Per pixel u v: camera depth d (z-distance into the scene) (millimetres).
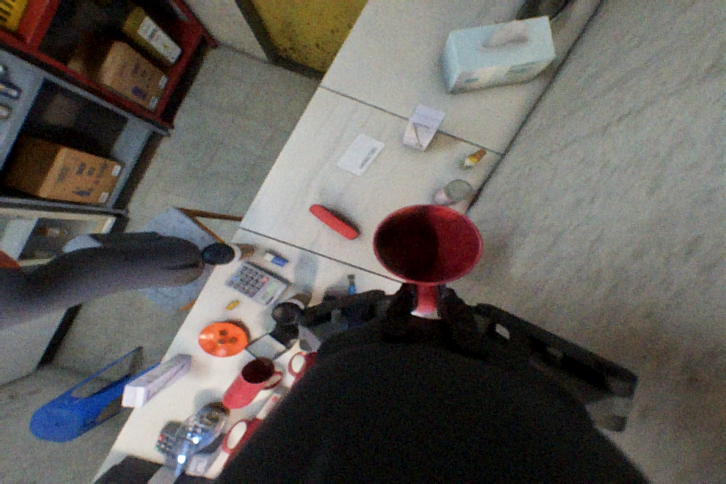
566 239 198
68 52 1036
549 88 448
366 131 462
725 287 101
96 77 965
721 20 180
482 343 62
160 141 1301
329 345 67
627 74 249
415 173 471
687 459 86
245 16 996
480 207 426
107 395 1067
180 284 609
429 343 71
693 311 106
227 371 499
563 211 221
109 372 1413
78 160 1023
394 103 458
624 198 170
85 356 1401
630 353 118
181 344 492
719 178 125
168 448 473
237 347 484
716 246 111
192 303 708
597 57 337
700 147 142
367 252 483
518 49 396
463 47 393
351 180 470
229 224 1351
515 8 448
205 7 1028
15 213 910
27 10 732
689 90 171
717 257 109
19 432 1051
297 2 903
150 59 1156
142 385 393
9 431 1042
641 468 94
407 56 451
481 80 431
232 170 1324
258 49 1193
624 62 267
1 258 314
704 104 155
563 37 454
